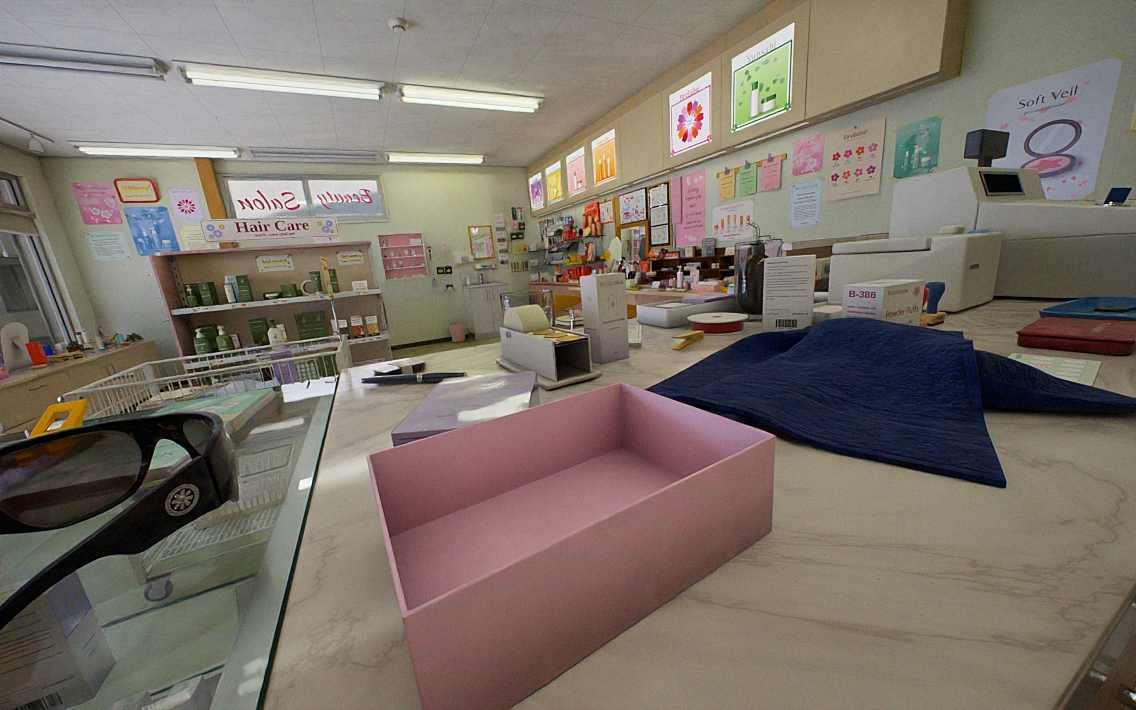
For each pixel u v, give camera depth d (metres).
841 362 0.354
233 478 0.234
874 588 0.152
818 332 0.404
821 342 0.392
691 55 3.025
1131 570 0.150
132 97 2.906
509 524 0.206
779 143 2.731
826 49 2.203
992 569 0.156
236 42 2.367
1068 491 0.196
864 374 0.335
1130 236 0.561
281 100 3.163
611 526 0.132
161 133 3.598
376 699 0.128
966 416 0.268
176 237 4.425
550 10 2.329
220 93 2.963
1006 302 0.660
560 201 5.261
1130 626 0.151
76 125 3.282
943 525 0.181
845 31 2.109
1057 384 0.293
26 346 2.930
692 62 3.045
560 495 0.227
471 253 5.887
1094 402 0.260
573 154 4.772
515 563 0.115
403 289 5.567
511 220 6.036
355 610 0.164
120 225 4.213
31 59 2.259
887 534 0.179
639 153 3.719
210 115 3.319
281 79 2.772
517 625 0.118
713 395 0.311
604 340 0.497
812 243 0.944
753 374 0.350
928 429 0.260
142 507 0.186
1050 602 0.141
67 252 4.019
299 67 2.703
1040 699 0.113
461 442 0.215
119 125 3.355
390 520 0.202
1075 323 0.432
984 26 1.803
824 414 0.288
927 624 0.137
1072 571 0.152
